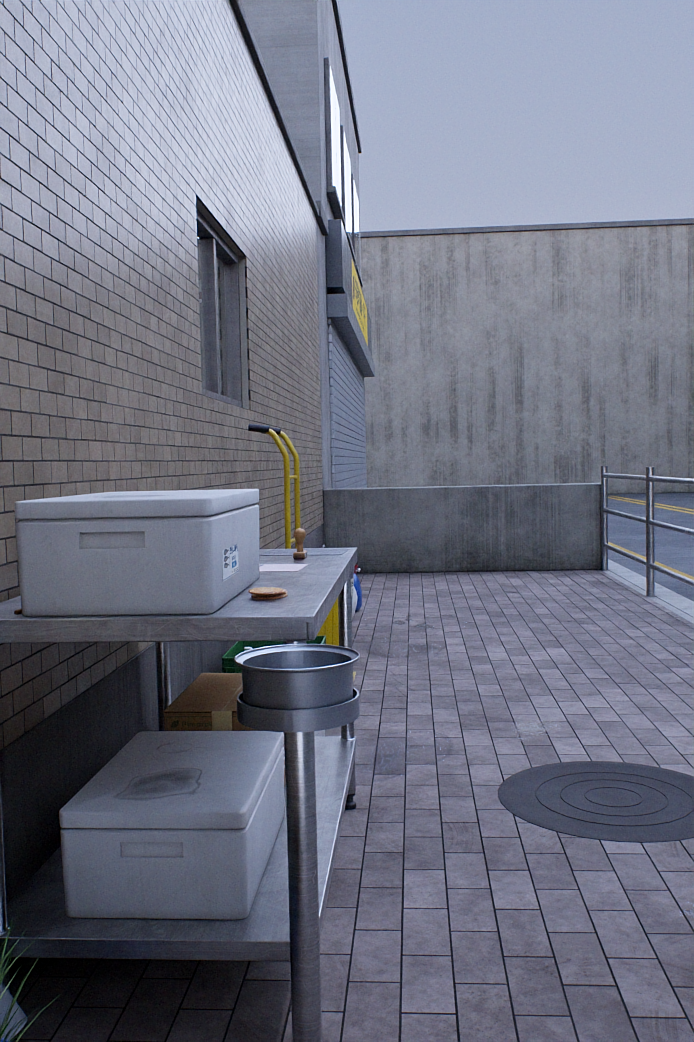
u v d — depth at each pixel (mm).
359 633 5475
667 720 3533
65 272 2204
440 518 8342
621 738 3321
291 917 1379
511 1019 1673
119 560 1554
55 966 1887
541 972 1823
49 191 2115
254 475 4787
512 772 2988
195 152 3587
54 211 2142
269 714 1293
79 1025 1685
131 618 1538
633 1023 1652
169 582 1551
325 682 1303
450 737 3381
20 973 1864
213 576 1560
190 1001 1752
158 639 1536
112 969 1870
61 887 1787
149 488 2873
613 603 6369
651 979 1790
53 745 2061
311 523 7421
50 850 2033
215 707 2293
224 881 1638
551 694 3961
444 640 5202
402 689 4108
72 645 2203
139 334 2798
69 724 2158
